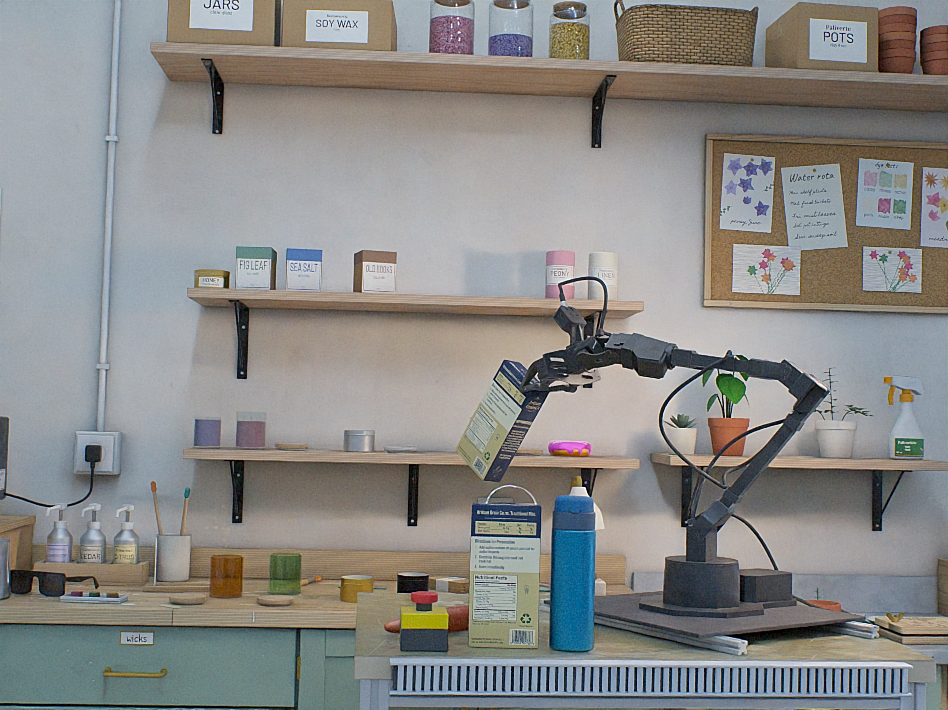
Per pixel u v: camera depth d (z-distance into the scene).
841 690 1.808
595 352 2.232
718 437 2.967
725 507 2.106
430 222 3.103
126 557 2.842
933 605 3.117
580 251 3.123
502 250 3.111
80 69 3.069
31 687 2.503
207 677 2.526
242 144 3.084
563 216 3.125
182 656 2.525
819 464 2.910
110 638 2.517
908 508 3.142
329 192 3.091
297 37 2.869
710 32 2.930
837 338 3.153
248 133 3.086
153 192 3.065
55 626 2.512
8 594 2.601
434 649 1.825
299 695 2.530
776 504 3.122
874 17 2.959
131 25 3.082
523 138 3.128
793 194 3.151
